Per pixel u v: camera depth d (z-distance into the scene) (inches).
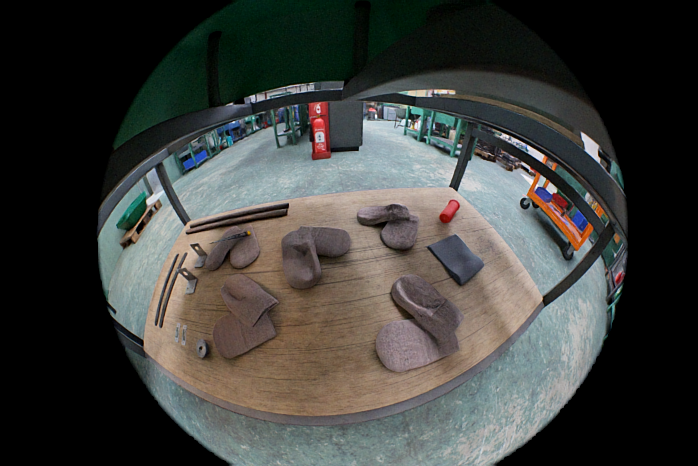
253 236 16.43
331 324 10.82
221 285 11.84
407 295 12.43
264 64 7.51
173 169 63.27
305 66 9.46
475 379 10.61
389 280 13.85
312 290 12.83
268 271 13.81
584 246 26.21
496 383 9.11
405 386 7.38
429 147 86.41
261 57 6.56
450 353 8.58
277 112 273.02
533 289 11.62
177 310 8.06
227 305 9.61
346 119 55.58
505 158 82.29
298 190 39.59
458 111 10.20
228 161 72.86
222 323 8.76
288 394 6.41
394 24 4.99
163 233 25.38
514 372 9.15
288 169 51.30
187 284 10.64
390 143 83.48
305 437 6.09
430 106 13.61
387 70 3.42
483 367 7.57
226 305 10.49
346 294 12.76
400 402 6.72
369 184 42.39
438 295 12.08
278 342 9.25
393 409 6.32
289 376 7.47
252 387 6.03
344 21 5.09
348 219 19.82
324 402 6.39
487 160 90.14
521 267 14.25
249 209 19.85
